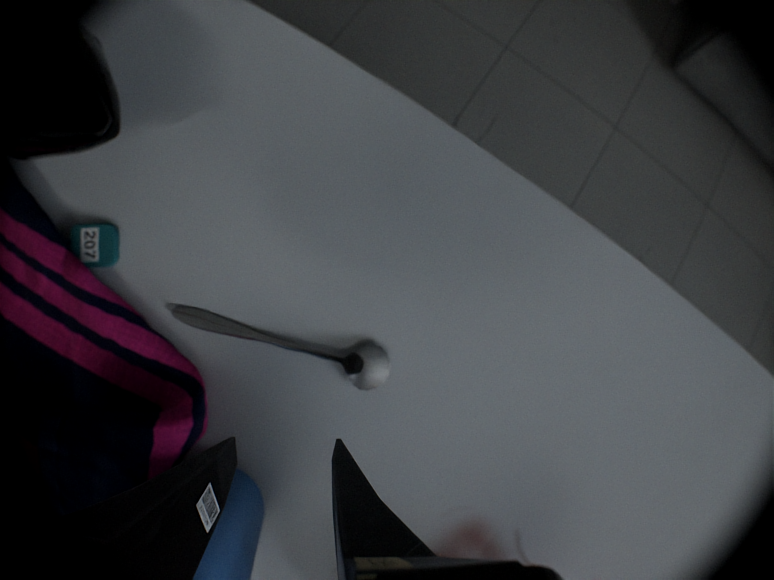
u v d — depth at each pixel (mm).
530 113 1008
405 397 210
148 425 161
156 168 198
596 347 223
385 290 210
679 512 229
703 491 231
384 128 212
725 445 234
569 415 220
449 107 982
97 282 182
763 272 1091
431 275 213
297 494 202
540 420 218
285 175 206
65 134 127
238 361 200
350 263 208
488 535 213
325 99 209
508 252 219
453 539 211
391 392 209
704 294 1058
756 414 238
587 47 1036
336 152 209
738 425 236
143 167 197
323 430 204
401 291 211
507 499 215
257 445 200
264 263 203
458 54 990
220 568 121
